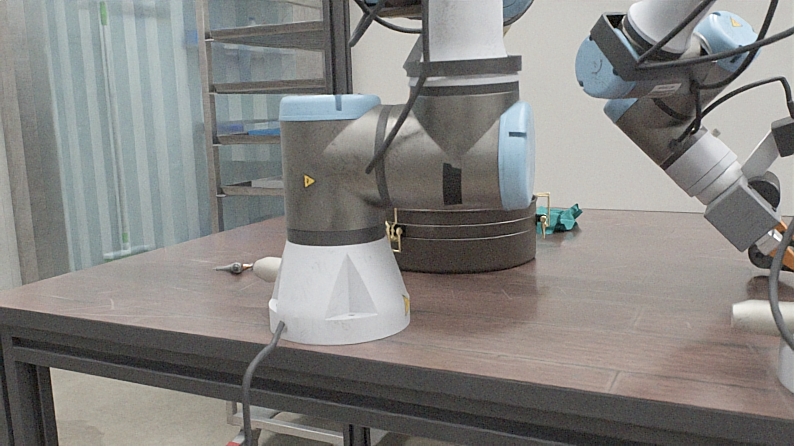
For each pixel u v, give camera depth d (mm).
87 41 3817
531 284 772
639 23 621
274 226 1195
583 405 493
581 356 554
